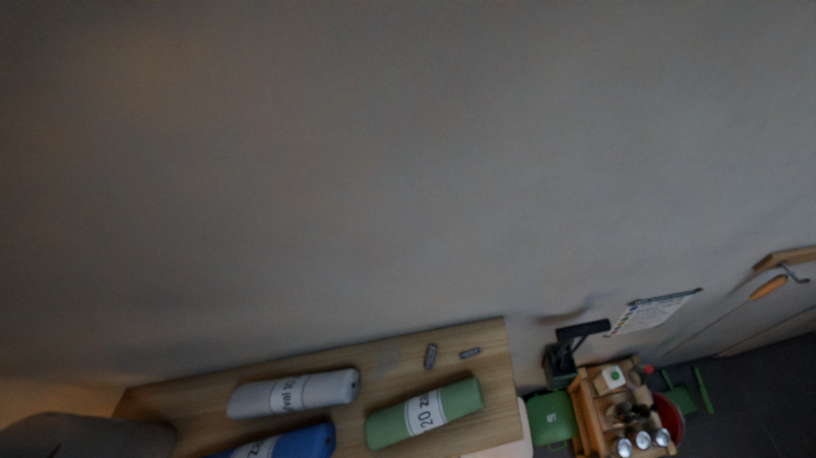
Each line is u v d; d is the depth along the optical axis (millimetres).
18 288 303
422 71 221
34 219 248
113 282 324
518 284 543
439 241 390
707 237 555
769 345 2262
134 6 163
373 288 448
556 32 219
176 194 257
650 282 682
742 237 589
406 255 399
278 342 524
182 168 240
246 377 558
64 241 271
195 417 517
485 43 215
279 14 178
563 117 279
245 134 230
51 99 188
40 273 294
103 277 316
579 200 384
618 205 411
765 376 2126
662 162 359
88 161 221
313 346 568
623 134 311
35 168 217
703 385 2071
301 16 181
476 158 295
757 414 1978
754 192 461
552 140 297
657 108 293
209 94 204
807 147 397
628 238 493
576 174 344
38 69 175
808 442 1897
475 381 525
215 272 346
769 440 1893
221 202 273
